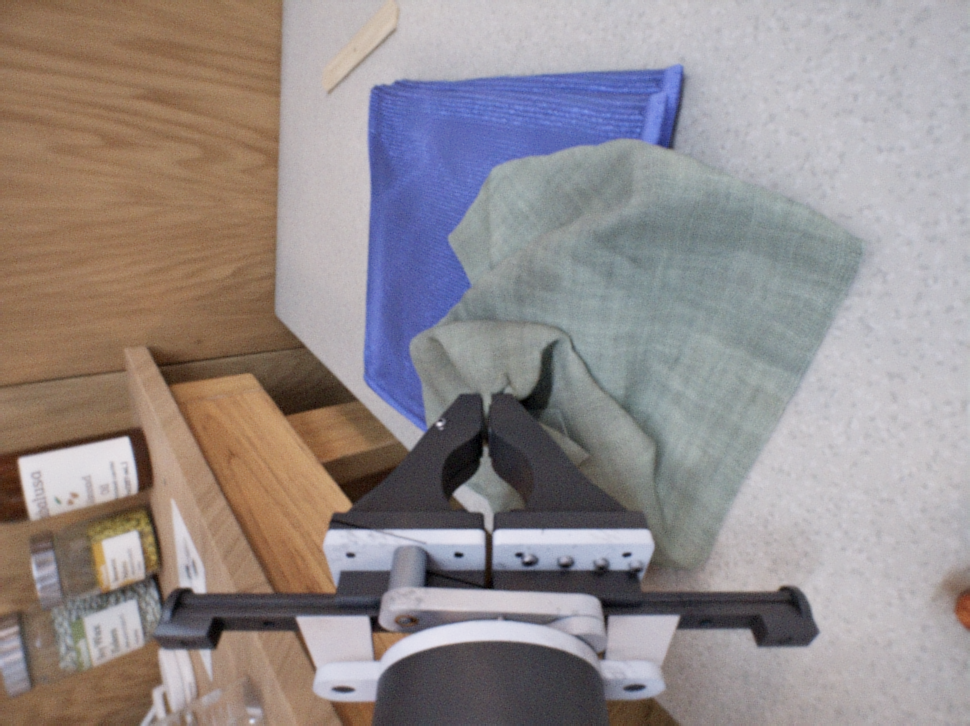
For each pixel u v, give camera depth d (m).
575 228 0.196
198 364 0.543
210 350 0.544
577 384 0.210
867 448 0.172
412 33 0.319
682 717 0.243
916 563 0.167
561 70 0.241
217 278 0.516
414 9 0.314
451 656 0.110
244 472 0.415
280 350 0.601
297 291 0.511
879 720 0.181
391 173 0.310
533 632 0.115
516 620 0.125
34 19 0.359
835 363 0.176
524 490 0.184
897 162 0.156
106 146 0.415
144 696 0.698
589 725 0.107
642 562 0.141
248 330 0.561
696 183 0.175
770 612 0.141
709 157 0.197
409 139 0.291
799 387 0.185
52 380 0.467
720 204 0.176
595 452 0.217
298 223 0.486
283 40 0.453
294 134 0.464
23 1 0.352
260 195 0.507
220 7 0.422
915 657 0.170
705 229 0.184
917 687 0.171
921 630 0.168
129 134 0.421
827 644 0.190
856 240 0.161
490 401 0.200
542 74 0.250
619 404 0.210
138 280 0.472
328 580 0.341
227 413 0.480
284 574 0.338
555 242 0.203
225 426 0.462
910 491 0.165
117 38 0.391
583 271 0.203
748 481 0.204
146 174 0.441
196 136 0.451
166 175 0.450
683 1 0.195
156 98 0.422
